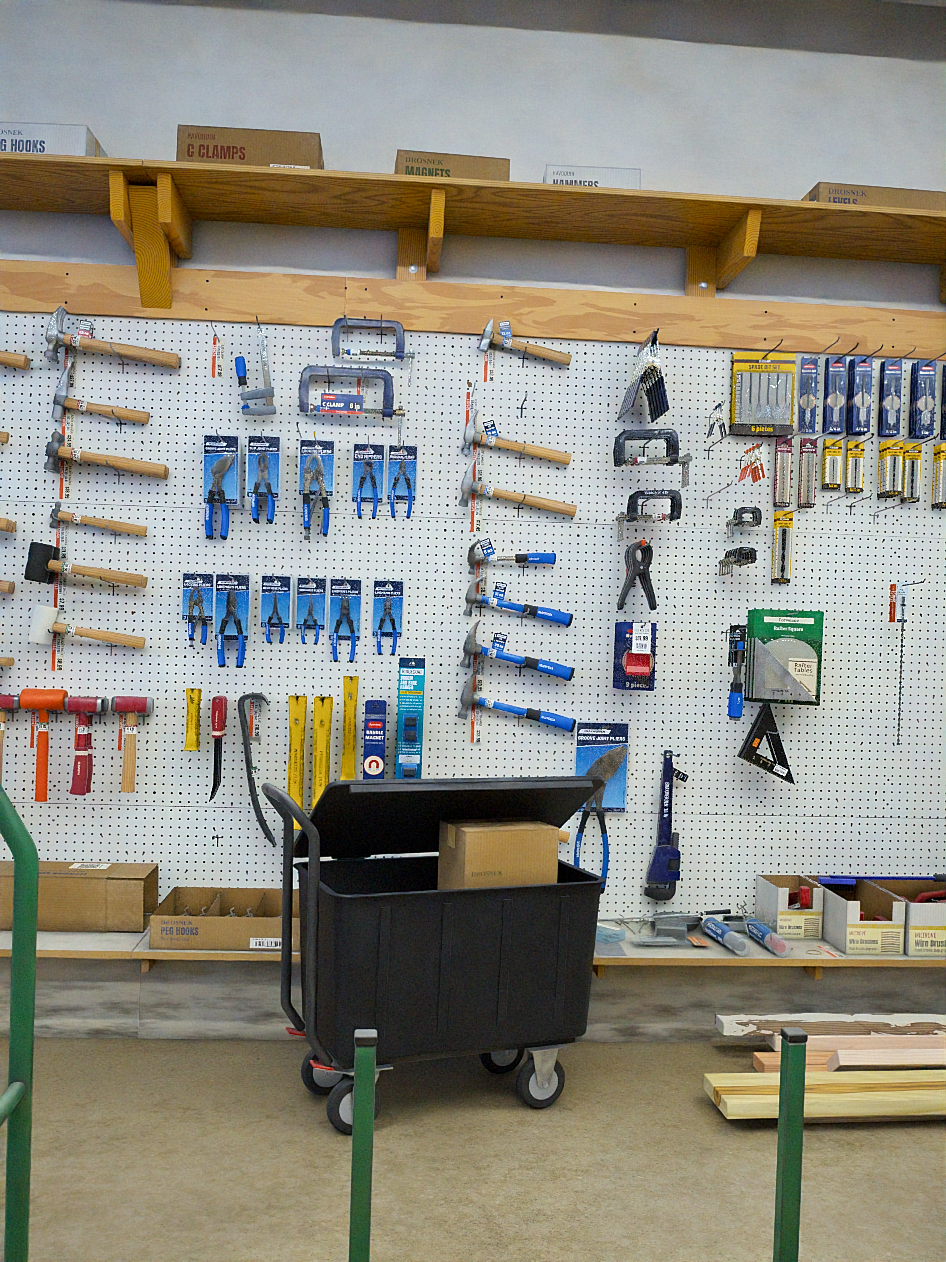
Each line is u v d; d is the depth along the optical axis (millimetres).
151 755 3471
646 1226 2230
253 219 3520
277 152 3301
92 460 3378
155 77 3533
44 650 3448
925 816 3657
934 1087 2788
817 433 3637
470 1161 2489
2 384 3443
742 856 3610
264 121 3558
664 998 3284
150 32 3533
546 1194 2350
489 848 2704
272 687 3500
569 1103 2823
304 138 3307
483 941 2662
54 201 3413
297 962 3204
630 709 3585
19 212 3499
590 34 3640
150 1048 3097
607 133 3642
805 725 3628
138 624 3470
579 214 3395
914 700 3656
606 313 3567
